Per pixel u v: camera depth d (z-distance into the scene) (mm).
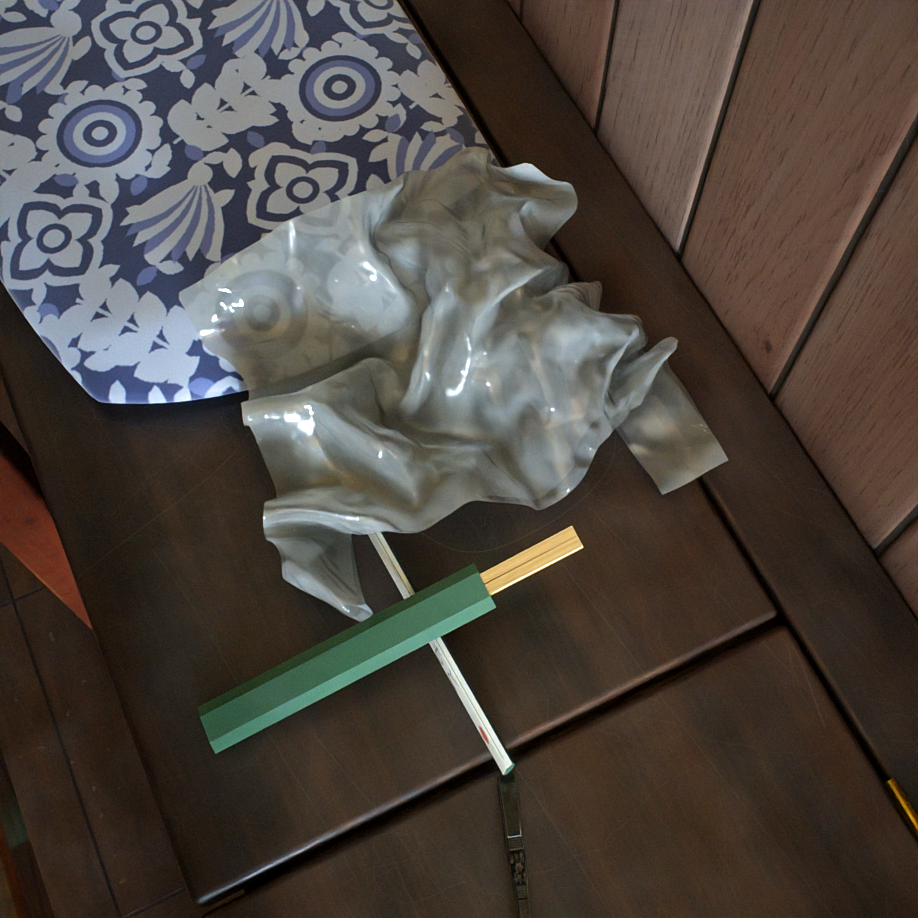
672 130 655
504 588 624
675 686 603
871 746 591
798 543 636
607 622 616
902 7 442
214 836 570
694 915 557
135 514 639
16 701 1026
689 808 577
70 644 1047
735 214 627
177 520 638
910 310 515
